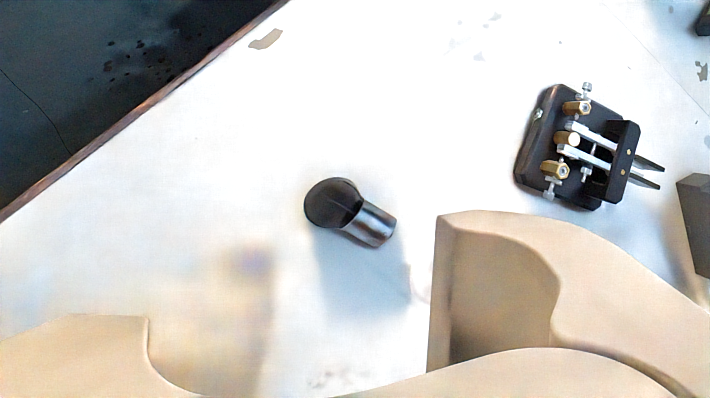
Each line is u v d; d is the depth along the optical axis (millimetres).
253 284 188
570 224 99
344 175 215
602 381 50
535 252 82
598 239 89
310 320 197
